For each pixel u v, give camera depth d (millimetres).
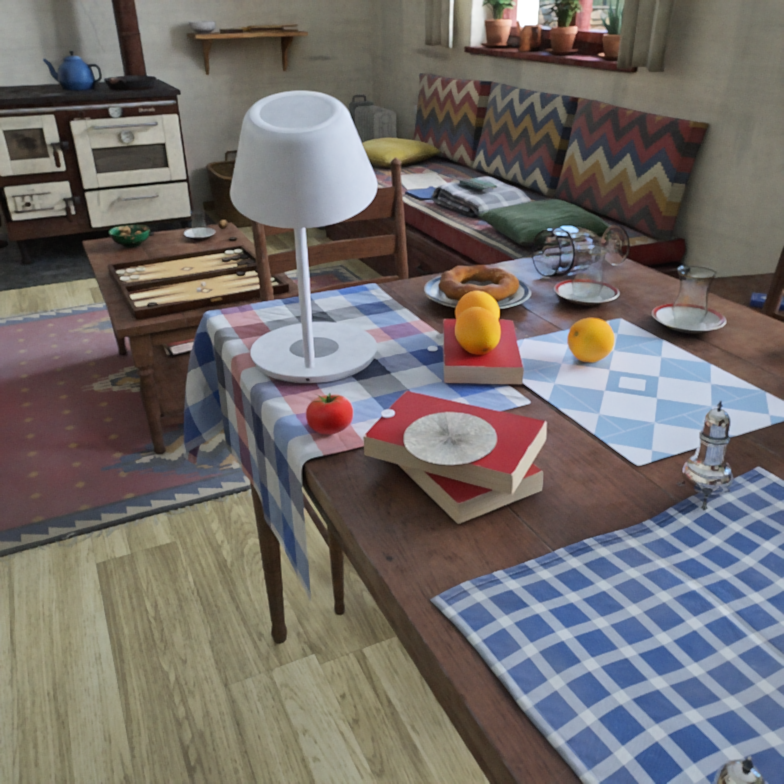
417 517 795
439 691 742
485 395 1028
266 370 1072
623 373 1081
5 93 3697
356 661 1579
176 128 3866
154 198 3972
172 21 4317
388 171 3776
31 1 4004
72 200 3906
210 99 4575
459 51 3924
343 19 4713
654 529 771
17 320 3229
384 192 1756
